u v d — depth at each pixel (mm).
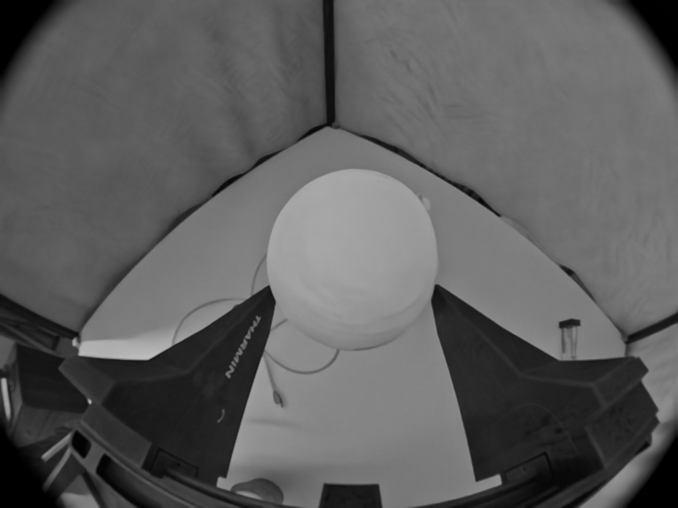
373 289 58
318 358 333
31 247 155
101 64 141
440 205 497
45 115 98
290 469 236
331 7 344
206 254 428
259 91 436
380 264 58
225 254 429
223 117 411
